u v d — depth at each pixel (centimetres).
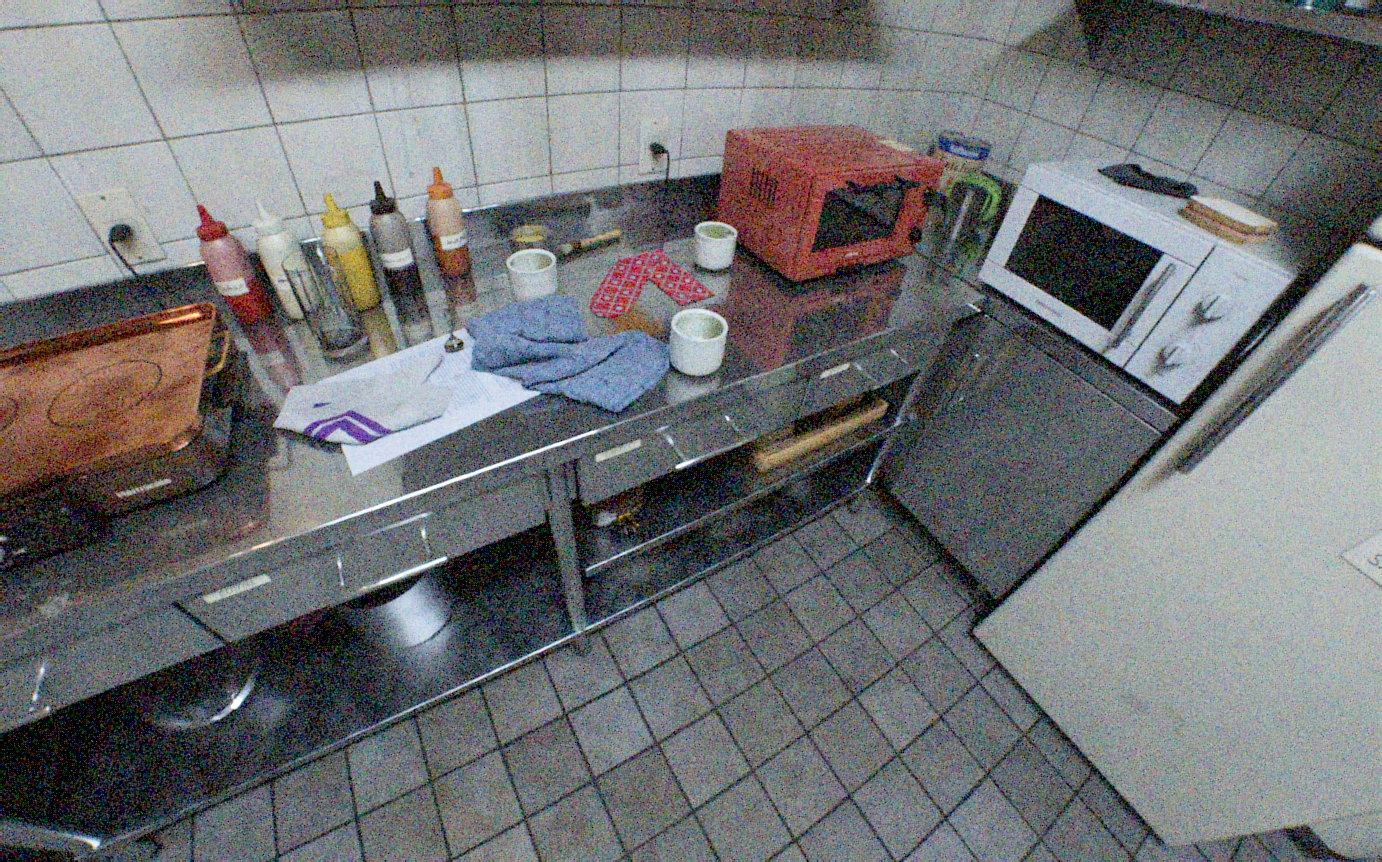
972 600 139.9
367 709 92.8
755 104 115.2
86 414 51.3
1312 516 63.1
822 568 145.2
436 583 100.2
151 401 53.7
